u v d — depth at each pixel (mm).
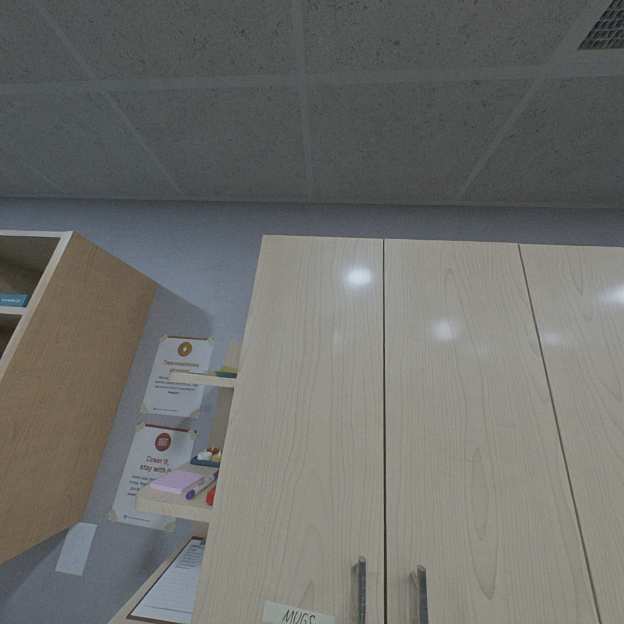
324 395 423
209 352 808
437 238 887
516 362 417
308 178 870
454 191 867
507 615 317
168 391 776
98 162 888
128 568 634
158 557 637
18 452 526
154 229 999
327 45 526
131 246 979
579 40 484
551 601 318
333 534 358
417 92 593
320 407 417
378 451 389
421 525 354
